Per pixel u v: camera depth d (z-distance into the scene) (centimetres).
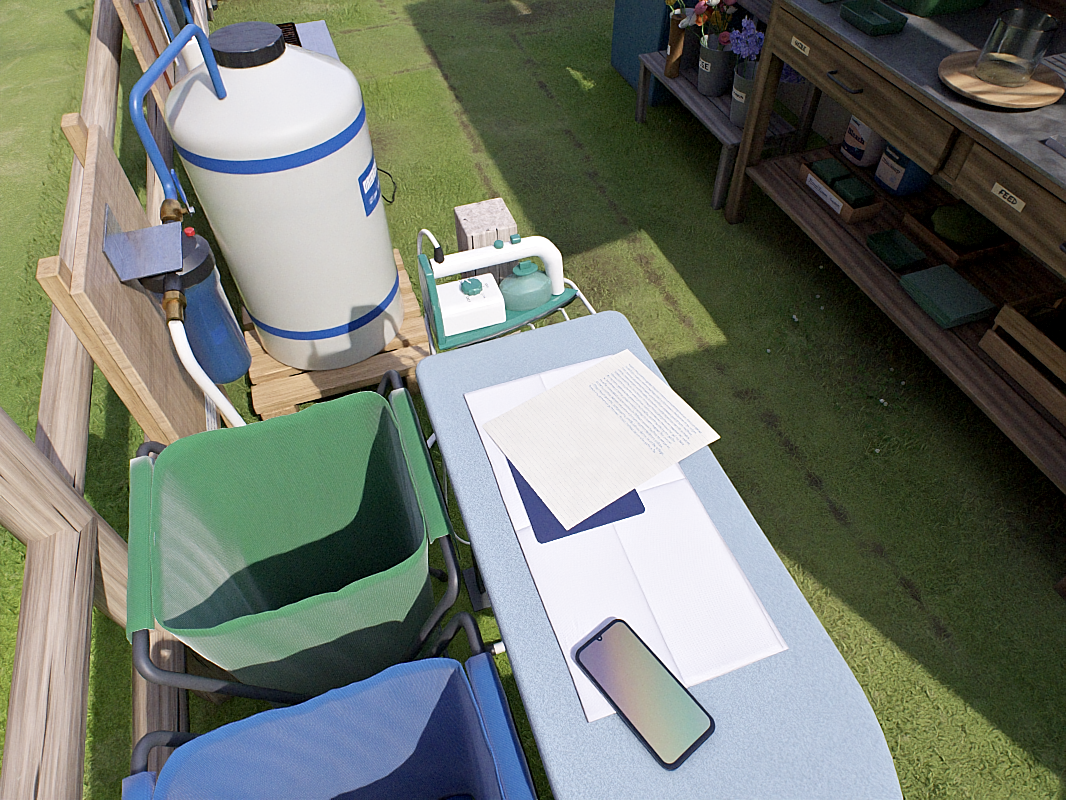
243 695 103.5
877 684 165.4
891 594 179.7
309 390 210.6
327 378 213.6
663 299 252.9
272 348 212.9
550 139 322.8
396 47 389.0
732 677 80.8
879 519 193.8
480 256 110.8
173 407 127.7
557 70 368.4
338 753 102.7
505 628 85.1
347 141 171.1
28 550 105.6
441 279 260.3
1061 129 160.7
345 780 110.8
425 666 91.5
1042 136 158.9
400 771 116.7
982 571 183.5
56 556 104.5
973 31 194.5
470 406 107.2
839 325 243.1
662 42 318.9
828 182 243.4
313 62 169.2
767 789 73.4
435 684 95.9
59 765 87.8
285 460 125.5
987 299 206.4
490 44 389.9
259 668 109.3
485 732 84.3
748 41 259.6
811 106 264.7
